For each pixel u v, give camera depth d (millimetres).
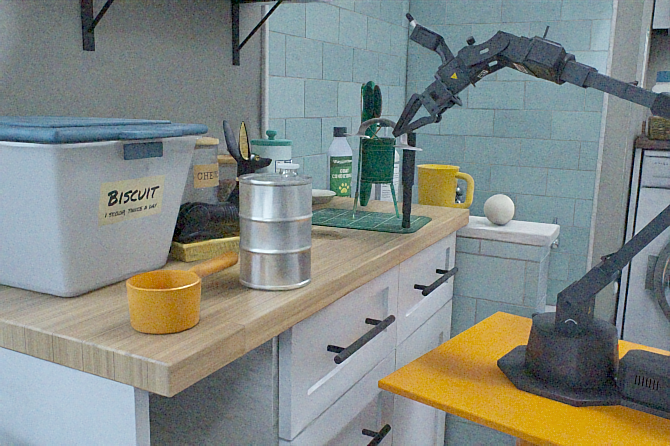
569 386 919
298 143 1730
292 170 760
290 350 773
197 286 613
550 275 2261
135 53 1183
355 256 918
